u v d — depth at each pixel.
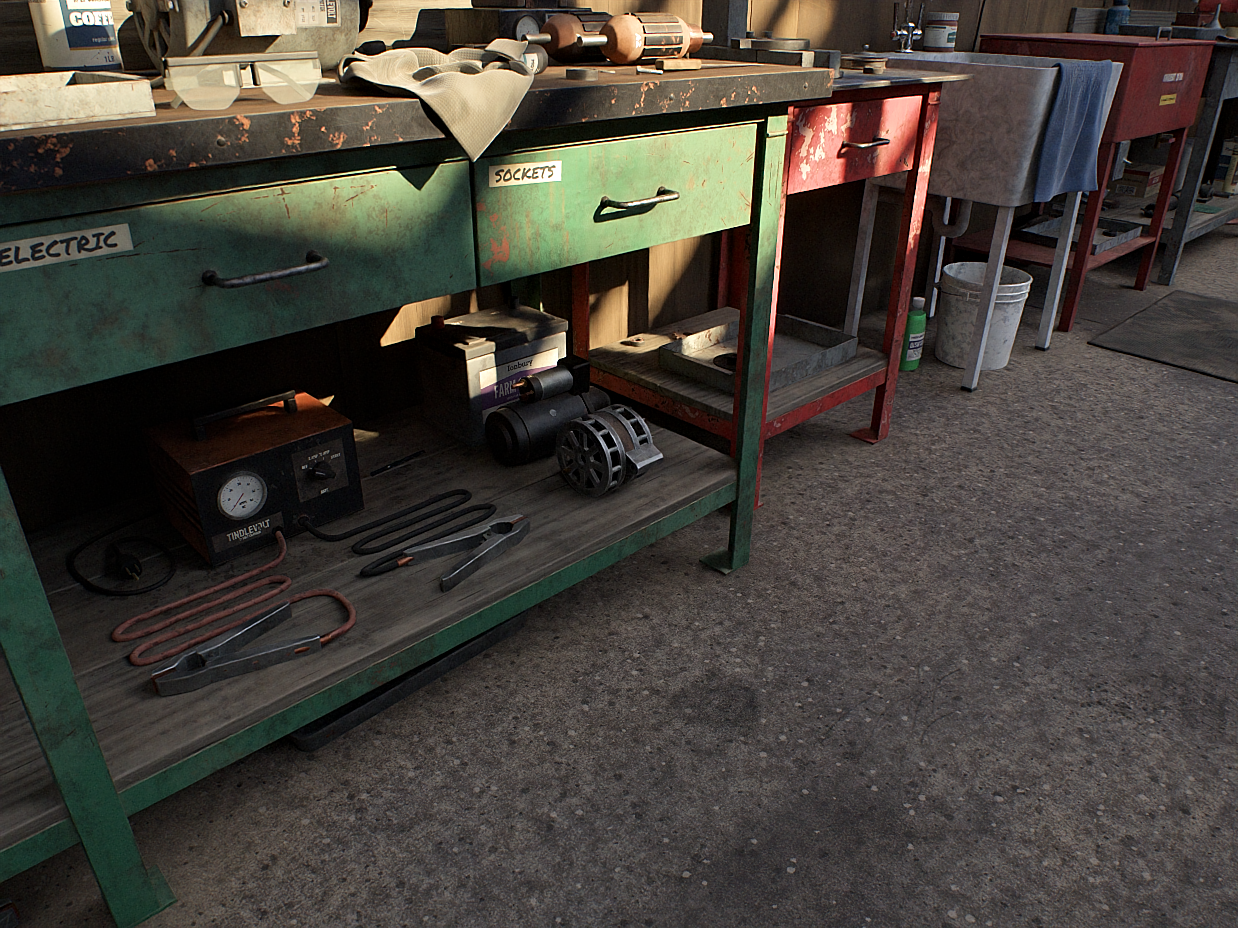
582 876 1.136
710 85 1.178
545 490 1.577
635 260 2.251
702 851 1.171
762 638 1.564
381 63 0.946
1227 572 1.745
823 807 1.235
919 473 2.110
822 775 1.287
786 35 2.351
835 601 1.661
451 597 1.296
